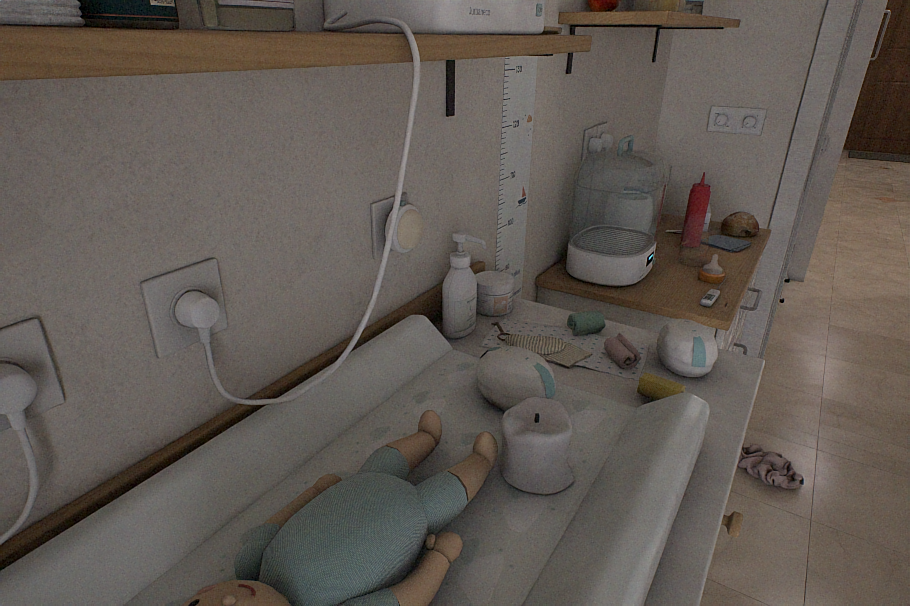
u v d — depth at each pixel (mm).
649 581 516
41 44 283
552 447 577
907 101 7231
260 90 632
